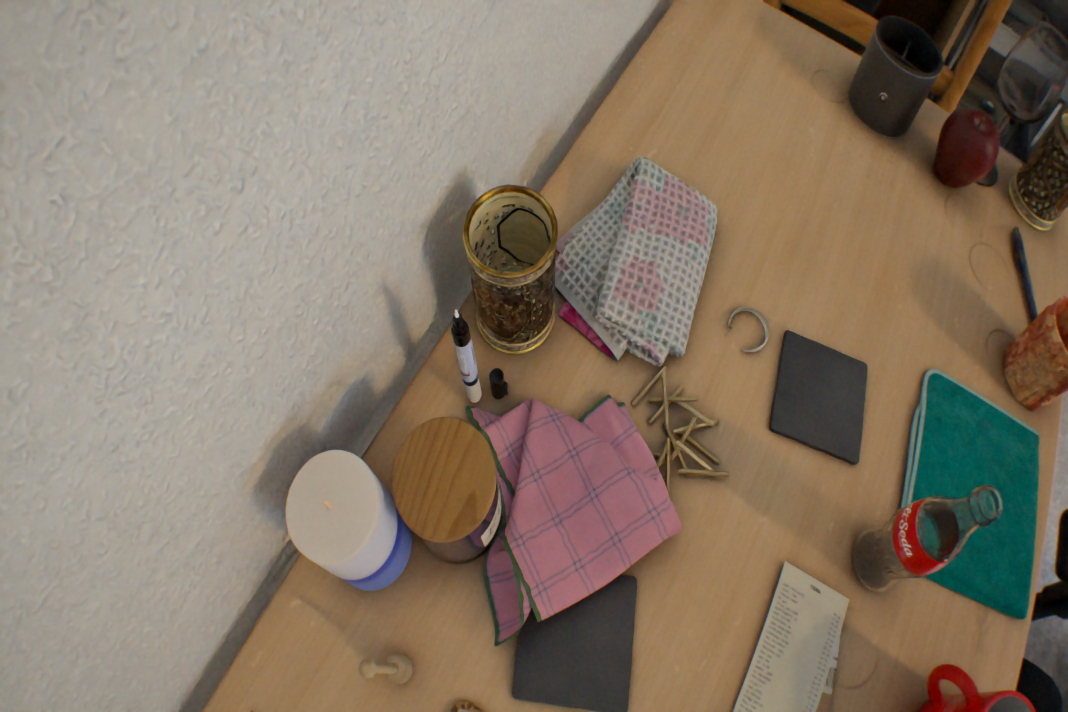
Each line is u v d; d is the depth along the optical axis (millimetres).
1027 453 519
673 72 733
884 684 446
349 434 540
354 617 475
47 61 181
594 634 466
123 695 366
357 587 472
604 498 481
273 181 324
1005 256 627
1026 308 598
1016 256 628
